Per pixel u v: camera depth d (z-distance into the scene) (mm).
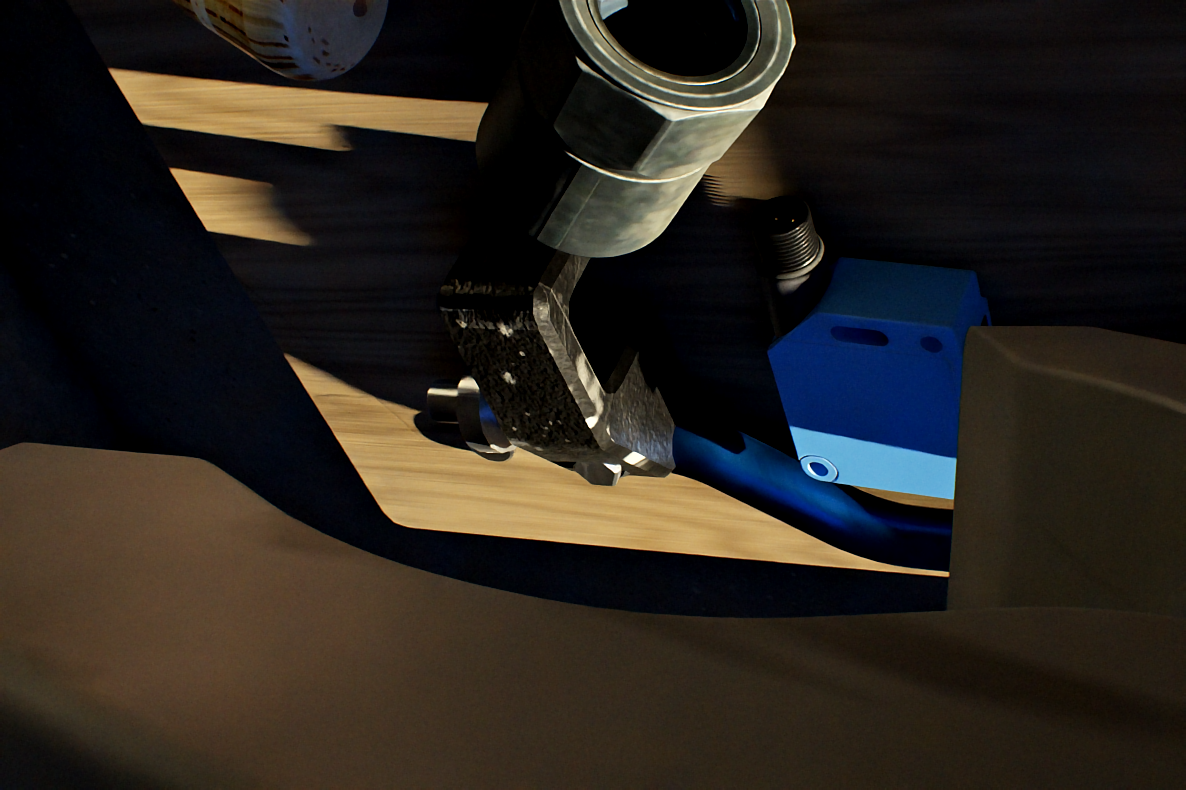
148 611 122
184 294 2046
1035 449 172
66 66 1854
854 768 105
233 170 493
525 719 109
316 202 490
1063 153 393
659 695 112
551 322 435
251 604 122
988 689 112
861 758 106
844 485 480
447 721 109
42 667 116
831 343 433
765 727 108
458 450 543
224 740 107
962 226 418
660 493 523
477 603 121
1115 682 112
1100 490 164
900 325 421
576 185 388
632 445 465
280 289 521
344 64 418
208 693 112
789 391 450
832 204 427
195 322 2074
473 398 492
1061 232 408
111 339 2157
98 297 2109
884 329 424
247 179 494
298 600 123
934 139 404
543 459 532
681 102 364
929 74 392
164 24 464
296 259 510
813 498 477
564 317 440
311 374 543
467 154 458
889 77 397
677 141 373
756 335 466
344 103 461
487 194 466
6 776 117
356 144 470
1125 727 108
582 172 385
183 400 2190
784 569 2001
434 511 569
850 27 391
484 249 448
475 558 2197
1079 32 371
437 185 470
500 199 403
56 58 1851
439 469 553
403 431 547
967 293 422
